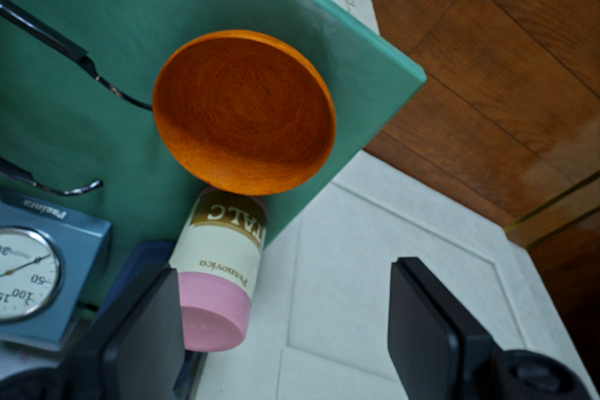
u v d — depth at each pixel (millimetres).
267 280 664
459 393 66
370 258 886
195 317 255
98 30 250
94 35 253
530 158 1175
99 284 481
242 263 284
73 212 381
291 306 664
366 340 717
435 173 1247
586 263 1506
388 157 1216
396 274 96
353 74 258
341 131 291
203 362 527
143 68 267
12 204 359
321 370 604
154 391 80
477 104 1062
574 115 1062
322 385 588
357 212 983
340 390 599
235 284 269
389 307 103
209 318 254
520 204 1313
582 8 873
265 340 587
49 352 523
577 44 929
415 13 908
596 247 1436
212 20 240
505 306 1069
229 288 261
